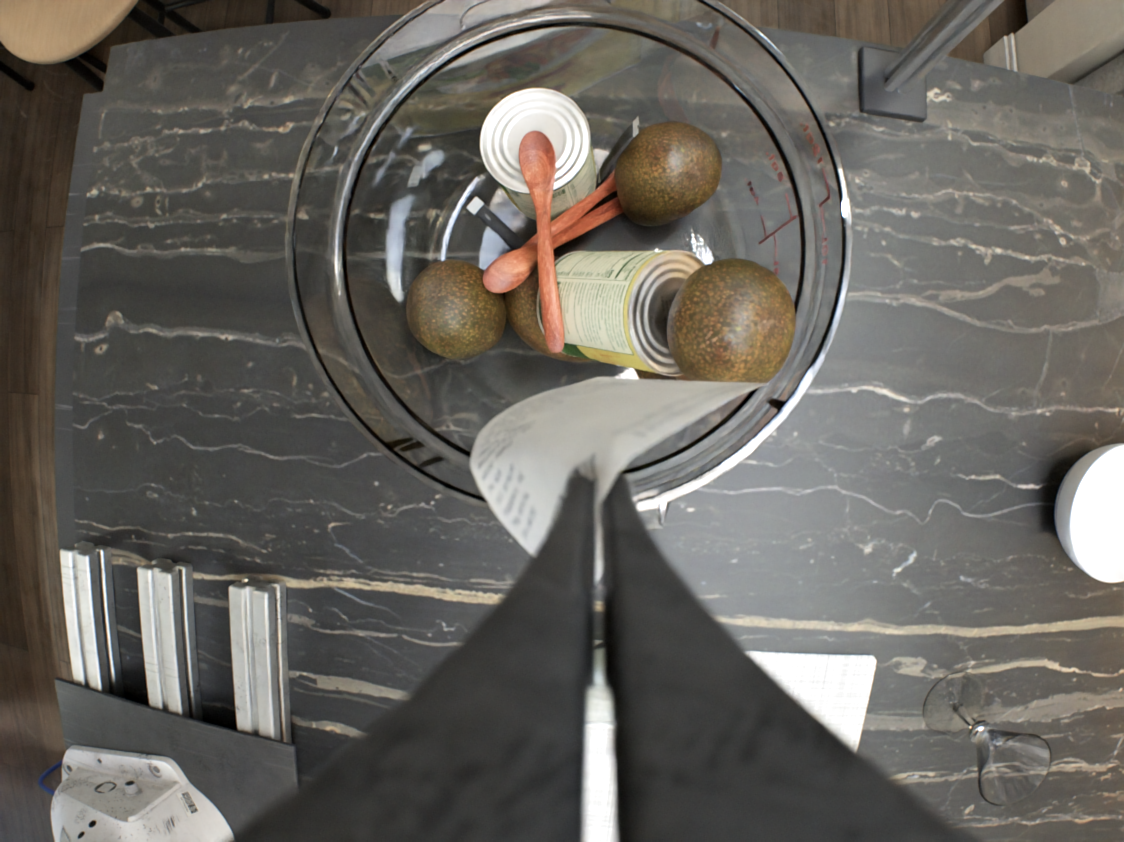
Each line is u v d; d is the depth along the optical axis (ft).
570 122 1.560
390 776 0.183
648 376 1.701
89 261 2.065
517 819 0.168
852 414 1.887
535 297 1.673
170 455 2.075
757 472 1.921
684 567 1.955
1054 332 1.815
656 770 0.185
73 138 4.934
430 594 2.024
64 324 2.098
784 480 1.915
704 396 0.646
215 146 2.000
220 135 1.997
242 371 2.034
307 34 1.954
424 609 2.029
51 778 5.382
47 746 5.354
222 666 2.107
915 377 1.865
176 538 2.091
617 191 1.756
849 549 1.910
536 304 1.674
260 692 1.957
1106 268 1.784
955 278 1.836
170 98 2.006
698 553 1.949
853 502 1.902
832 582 1.920
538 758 0.192
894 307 1.858
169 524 2.091
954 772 1.919
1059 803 1.891
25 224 5.022
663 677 0.227
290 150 1.980
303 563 2.054
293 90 1.968
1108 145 1.756
